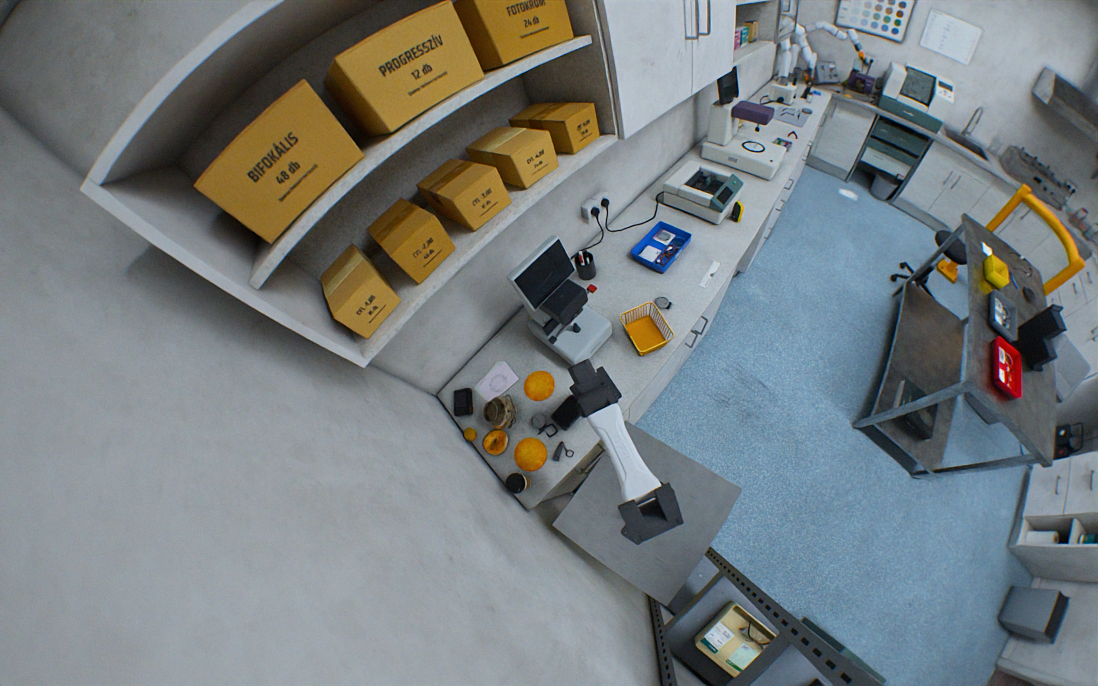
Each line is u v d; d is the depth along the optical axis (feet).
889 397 3.233
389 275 1.875
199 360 0.834
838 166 5.909
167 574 0.271
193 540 0.397
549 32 1.150
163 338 0.687
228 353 1.043
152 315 0.671
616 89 1.531
